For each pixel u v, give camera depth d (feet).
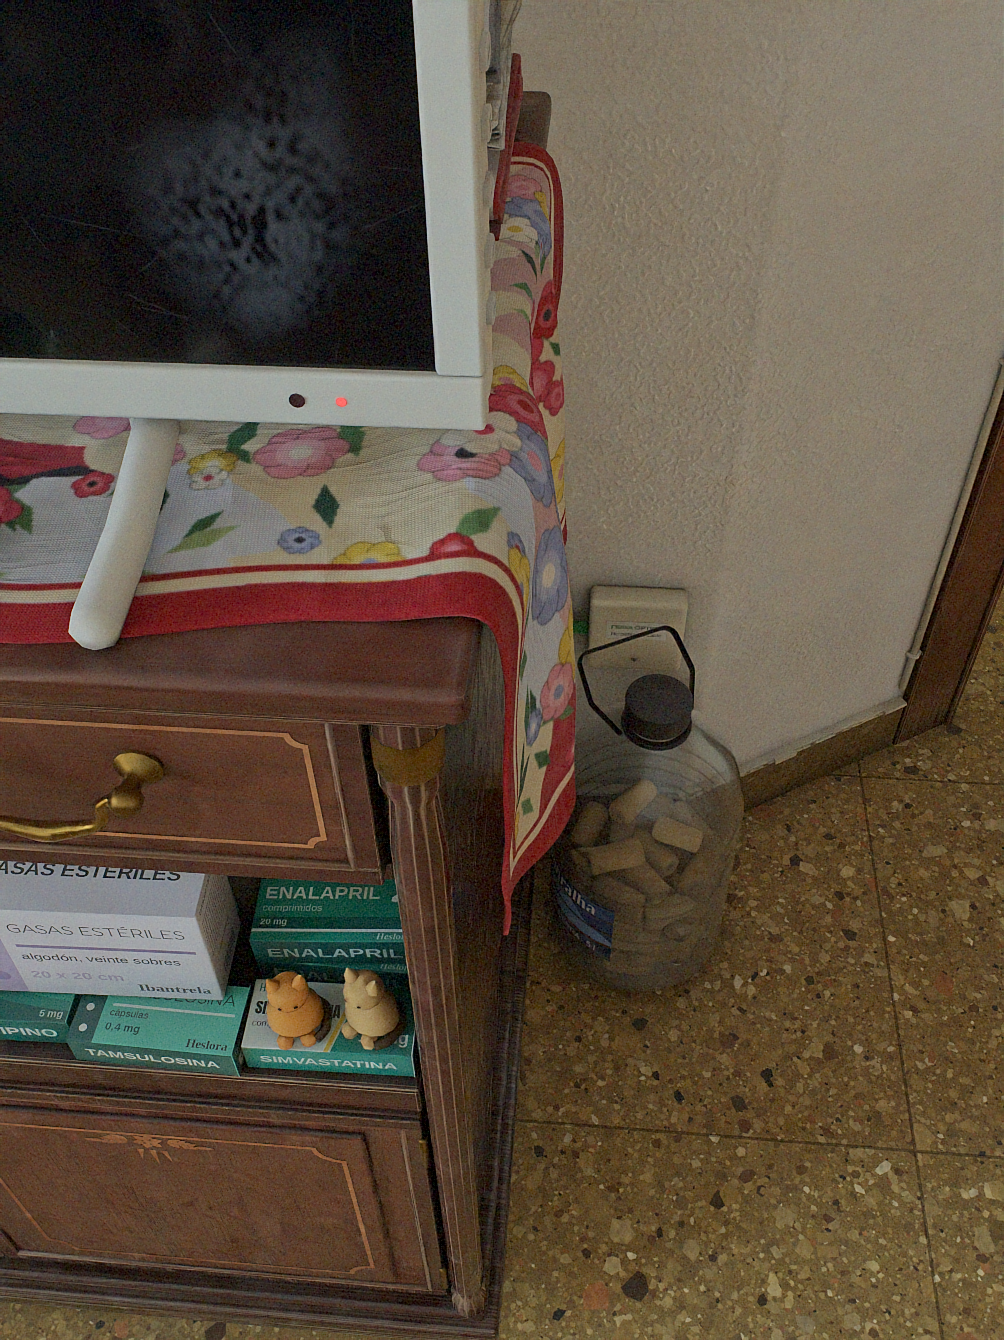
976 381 3.284
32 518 1.451
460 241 1.202
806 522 3.346
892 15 2.392
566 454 3.077
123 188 1.206
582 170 2.552
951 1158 3.398
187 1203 2.570
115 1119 2.286
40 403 1.389
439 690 1.257
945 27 2.470
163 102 1.141
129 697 1.293
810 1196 3.336
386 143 1.150
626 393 2.933
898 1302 3.151
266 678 1.273
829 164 2.564
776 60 2.363
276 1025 2.087
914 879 4.017
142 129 1.161
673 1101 3.525
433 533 1.393
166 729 1.451
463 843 2.052
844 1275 3.198
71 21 1.096
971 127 2.680
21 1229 2.828
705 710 3.735
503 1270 3.025
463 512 1.410
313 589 1.353
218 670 1.281
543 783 1.815
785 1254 3.236
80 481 1.497
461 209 1.179
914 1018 3.684
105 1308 3.000
